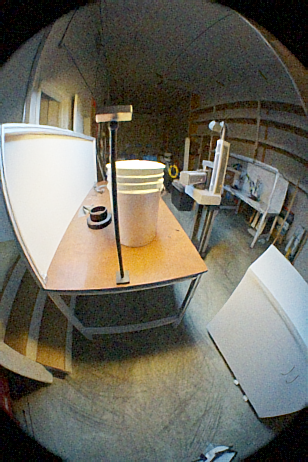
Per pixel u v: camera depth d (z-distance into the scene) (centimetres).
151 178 51.4
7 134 11.8
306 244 123.8
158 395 55.1
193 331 98.6
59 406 25.7
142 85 440.6
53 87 50.0
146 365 74.8
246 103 219.6
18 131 16.2
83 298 114.2
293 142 130.3
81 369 61.1
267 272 50.7
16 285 61.7
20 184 27.2
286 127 129.3
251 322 51.0
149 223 64.0
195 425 30.1
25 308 54.4
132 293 128.0
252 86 167.0
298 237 159.2
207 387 56.4
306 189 113.7
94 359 71.4
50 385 37.1
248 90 194.2
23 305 55.2
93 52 85.8
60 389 39.2
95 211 86.0
